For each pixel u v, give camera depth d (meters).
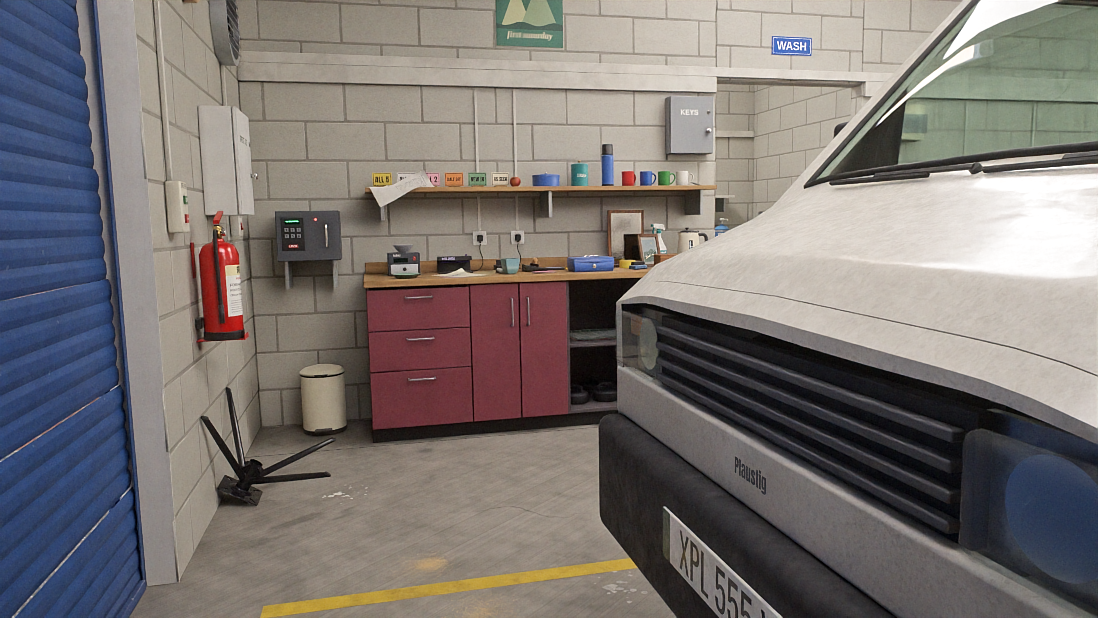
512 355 4.233
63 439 1.976
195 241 3.049
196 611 2.373
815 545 1.185
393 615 2.327
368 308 4.014
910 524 0.989
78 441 2.085
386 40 4.460
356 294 4.577
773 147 7.428
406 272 4.340
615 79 4.789
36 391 1.852
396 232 4.593
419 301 4.075
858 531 1.077
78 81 2.273
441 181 4.626
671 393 1.759
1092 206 1.091
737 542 1.322
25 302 1.821
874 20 5.219
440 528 2.984
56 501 1.915
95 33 2.310
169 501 2.535
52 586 1.850
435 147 4.595
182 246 2.839
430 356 4.121
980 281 0.992
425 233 4.636
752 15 4.999
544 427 4.398
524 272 4.455
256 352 4.474
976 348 0.897
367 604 2.397
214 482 3.193
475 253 4.724
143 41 2.452
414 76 4.491
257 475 3.297
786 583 1.168
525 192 4.759
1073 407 0.750
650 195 4.964
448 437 4.248
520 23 4.633
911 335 1.000
